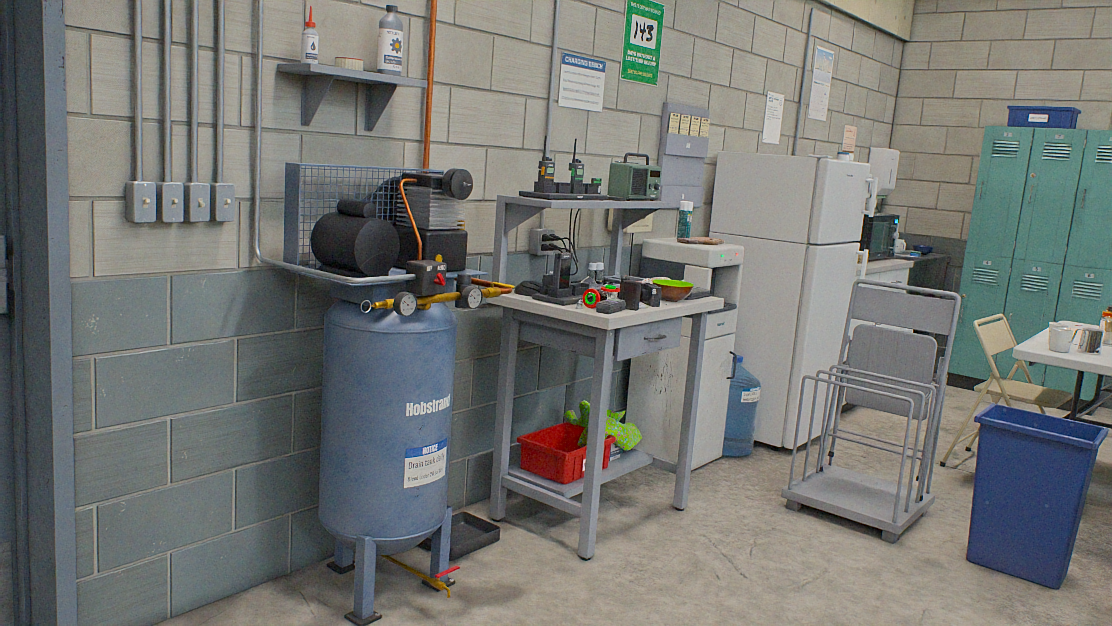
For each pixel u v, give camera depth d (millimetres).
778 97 5050
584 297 3043
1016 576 3232
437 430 2611
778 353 4387
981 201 5943
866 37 5950
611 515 3514
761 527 3509
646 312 3053
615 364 4173
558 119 3541
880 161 6303
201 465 2537
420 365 2518
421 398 2540
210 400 2526
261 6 2416
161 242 2334
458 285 2573
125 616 2431
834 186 4243
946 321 3670
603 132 3793
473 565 3005
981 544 3296
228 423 2584
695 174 4406
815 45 5333
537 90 3413
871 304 3865
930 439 3668
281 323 2670
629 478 3935
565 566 3049
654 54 3992
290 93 2563
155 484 2436
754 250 4421
